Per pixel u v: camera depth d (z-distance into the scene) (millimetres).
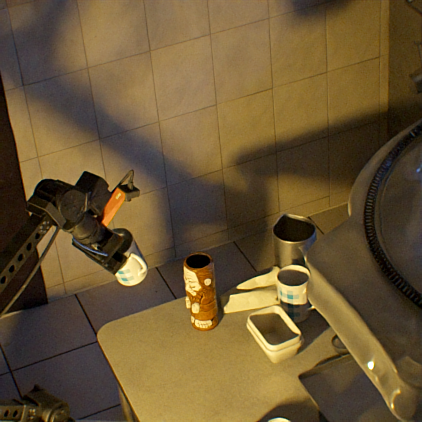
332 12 3644
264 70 3658
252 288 2593
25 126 3414
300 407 2322
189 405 2353
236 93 3662
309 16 3617
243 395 2363
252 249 3941
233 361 2448
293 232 2634
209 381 2405
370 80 3858
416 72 3576
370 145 4016
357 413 2292
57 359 3572
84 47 3354
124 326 2570
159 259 3904
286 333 2474
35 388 2352
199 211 3862
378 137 4011
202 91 3605
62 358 3574
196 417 2324
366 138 3991
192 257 2476
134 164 3649
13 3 3188
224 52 3560
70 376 3505
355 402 2317
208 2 3440
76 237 2233
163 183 3737
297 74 3720
